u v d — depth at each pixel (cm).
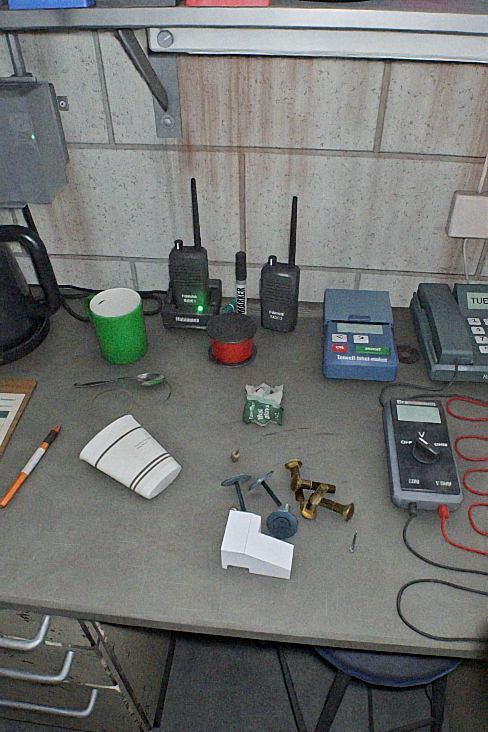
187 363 84.8
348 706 113.9
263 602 56.3
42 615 60.6
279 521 61.2
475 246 87.6
